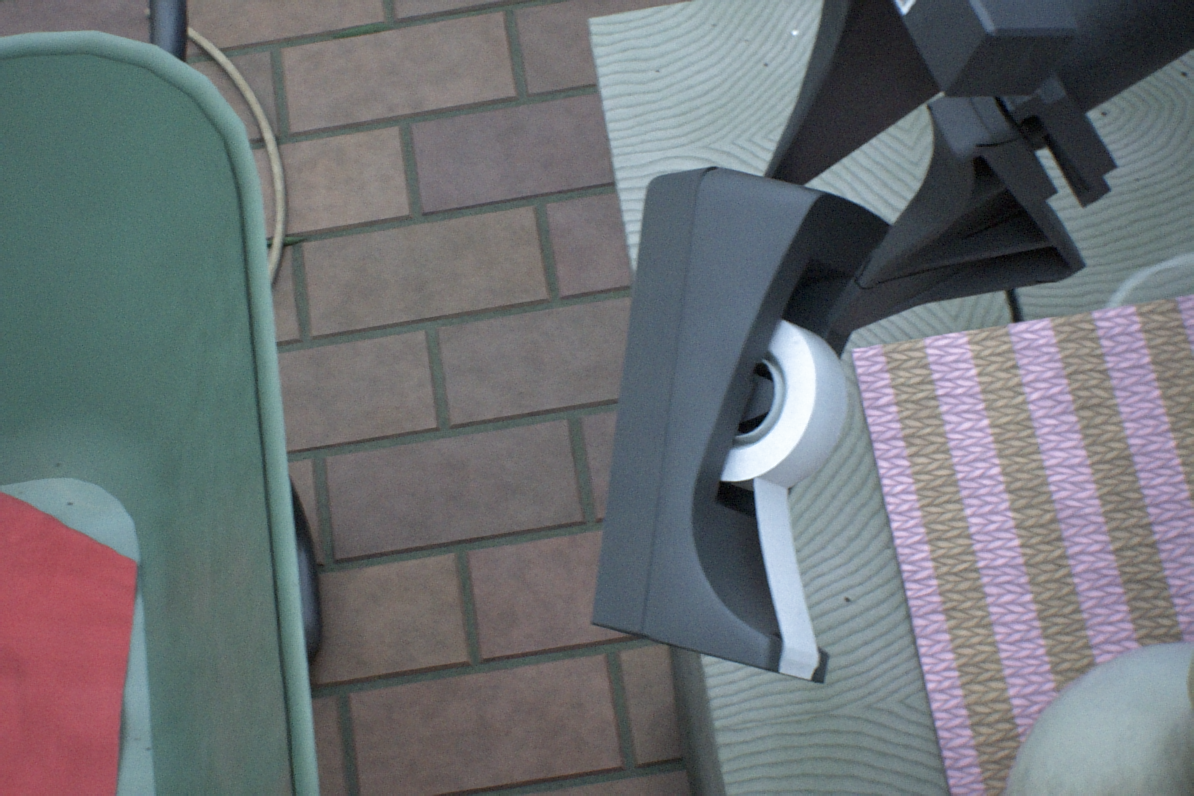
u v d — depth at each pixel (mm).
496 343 1988
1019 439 977
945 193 714
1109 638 935
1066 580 948
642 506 773
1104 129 1044
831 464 986
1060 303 1008
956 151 683
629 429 783
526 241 2029
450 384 1975
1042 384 987
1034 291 1012
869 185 1044
